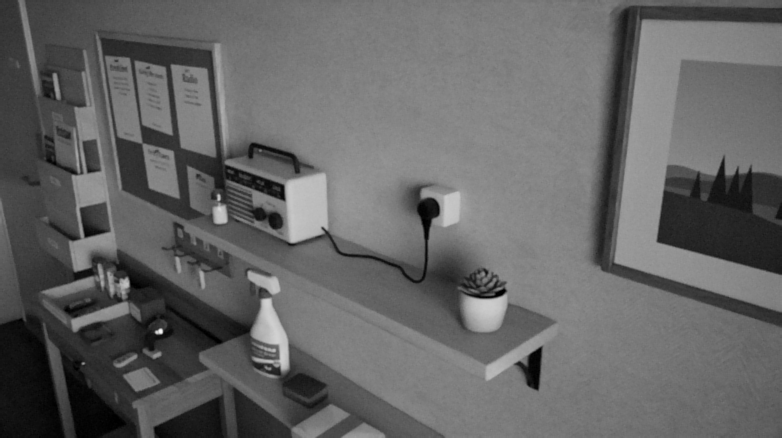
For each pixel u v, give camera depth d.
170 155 2.015
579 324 1.108
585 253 1.066
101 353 2.008
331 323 1.633
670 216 0.940
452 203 1.220
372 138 1.365
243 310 1.945
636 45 0.908
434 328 1.116
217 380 1.981
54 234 2.533
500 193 1.161
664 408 1.031
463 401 1.357
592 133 1.007
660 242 0.960
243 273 1.892
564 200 1.071
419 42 1.212
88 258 2.493
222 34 1.674
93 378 2.046
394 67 1.272
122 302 2.230
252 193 1.522
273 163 1.547
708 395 0.974
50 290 2.331
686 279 0.945
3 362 3.468
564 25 0.998
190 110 1.860
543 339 1.109
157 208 2.160
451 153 1.220
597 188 1.023
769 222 0.848
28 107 2.894
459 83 1.168
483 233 1.211
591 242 1.054
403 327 1.125
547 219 1.103
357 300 1.217
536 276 1.148
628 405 1.077
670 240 0.948
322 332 1.672
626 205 0.984
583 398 1.138
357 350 1.582
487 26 1.097
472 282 1.104
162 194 2.126
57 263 3.142
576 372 1.136
